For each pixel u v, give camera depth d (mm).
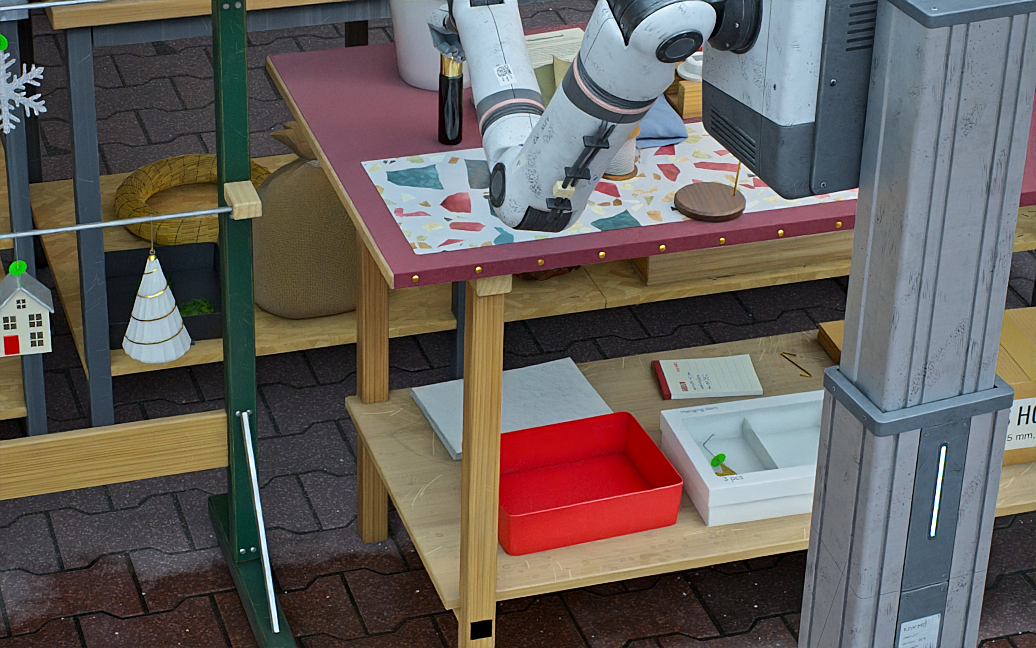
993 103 2417
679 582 3864
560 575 3436
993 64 2395
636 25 2444
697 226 3143
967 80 2391
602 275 4305
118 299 4181
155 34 3756
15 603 3770
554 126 2606
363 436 3732
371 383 3784
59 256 4310
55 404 4253
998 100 2422
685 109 3401
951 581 2683
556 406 3783
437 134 3346
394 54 3563
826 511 2669
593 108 2547
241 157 3480
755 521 3561
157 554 3888
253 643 3704
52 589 3803
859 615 2651
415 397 3802
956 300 2517
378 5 3845
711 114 2603
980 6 2358
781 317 4571
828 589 2697
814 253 4347
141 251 4240
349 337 4115
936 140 2413
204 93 5322
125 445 3666
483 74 2832
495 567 3343
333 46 5545
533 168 2657
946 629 2715
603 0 2484
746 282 4307
